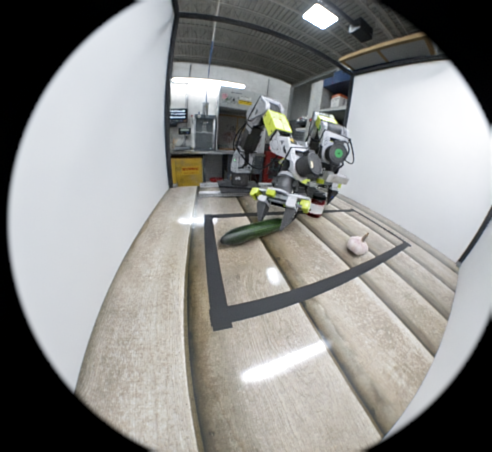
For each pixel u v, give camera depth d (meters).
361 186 0.759
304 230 0.416
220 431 0.062
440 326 0.133
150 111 0.336
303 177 0.362
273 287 0.233
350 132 0.760
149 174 0.394
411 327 0.149
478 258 0.162
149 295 0.182
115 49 0.106
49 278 0.067
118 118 0.189
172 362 0.113
